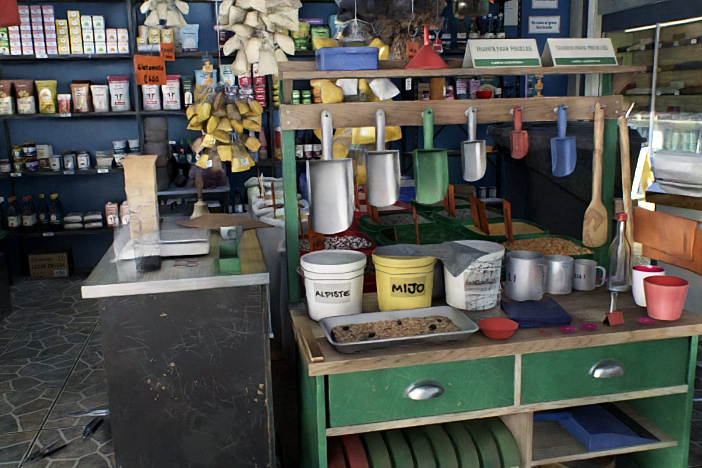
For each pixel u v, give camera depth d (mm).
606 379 1674
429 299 1804
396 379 1558
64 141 5376
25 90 4899
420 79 5832
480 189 6062
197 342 1631
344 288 1718
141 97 5387
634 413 1938
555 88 6129
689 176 2320
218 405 1673
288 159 1835
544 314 1714
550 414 1831
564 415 1836
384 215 3255
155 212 1959
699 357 3392
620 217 1917
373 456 1677
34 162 5010
